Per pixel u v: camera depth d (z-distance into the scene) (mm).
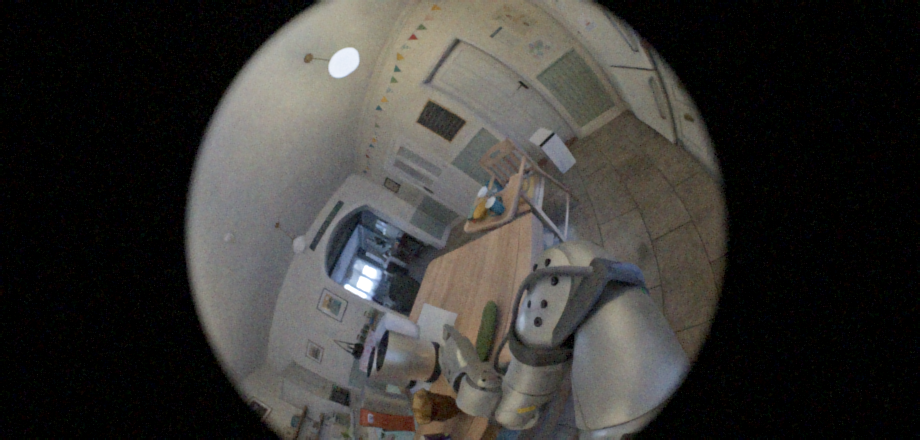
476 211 1087
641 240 528
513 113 1620
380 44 729
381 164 2805
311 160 1417
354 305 2357
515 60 875
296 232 1796
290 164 1020
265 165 608
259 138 364
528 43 616
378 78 1258
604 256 70
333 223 2591
